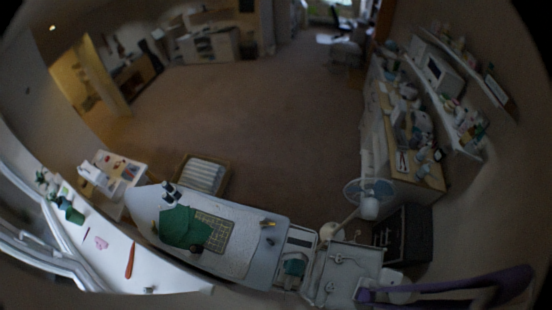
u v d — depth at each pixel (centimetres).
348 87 284.4
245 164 212.3
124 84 294.2
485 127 53.4
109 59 244.6
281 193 190.3
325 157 210.0
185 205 94.0
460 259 60.8
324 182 193.3
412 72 159.3
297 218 175.2
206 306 38.3
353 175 194.9
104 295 16.3
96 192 118.0
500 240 32.2
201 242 81.7
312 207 179.8
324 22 527.6
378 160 156.0
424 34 113.9
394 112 121.1
